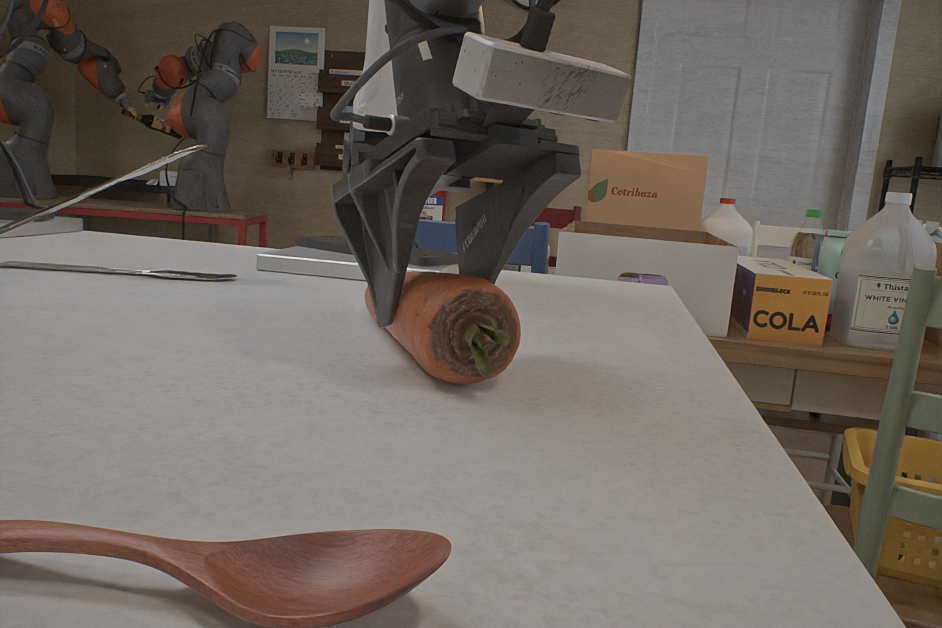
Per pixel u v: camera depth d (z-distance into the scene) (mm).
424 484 279
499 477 290
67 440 294
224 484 265
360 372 425
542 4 347
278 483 270
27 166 2933
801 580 229
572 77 362
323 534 214
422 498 266
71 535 197
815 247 1706
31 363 394
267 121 3717
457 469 295
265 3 3627
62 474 264
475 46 340
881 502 1042
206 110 2915
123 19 3768
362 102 765
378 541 209
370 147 782
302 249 854
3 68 2918
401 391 394
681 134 3501
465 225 483
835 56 3331
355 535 212
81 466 271
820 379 1420
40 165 2975
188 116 2916
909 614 1075
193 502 250
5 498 243
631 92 3391
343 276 772
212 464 282
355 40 3577
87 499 246
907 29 3156
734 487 298
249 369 414
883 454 1024
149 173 3873
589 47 3393
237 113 3738
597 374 461
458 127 388
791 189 3452
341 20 3574
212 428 319
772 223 3487
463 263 483
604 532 251
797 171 3436
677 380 462
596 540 245
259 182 3774
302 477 276
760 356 1380
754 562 238
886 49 3168
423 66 416
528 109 395
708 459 328
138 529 229
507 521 254
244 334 495
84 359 408
